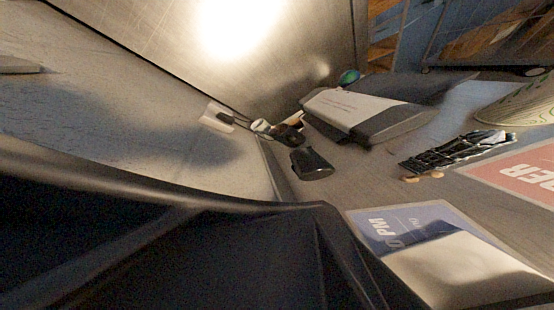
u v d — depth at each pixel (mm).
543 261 109
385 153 230
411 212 170
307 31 340
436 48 1197
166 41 289
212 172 191
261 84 442
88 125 127
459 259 127
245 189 212
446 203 158
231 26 294
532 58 655
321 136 349
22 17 178
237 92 445
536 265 110
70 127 116
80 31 247
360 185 224
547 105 129
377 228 180
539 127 150
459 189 158
